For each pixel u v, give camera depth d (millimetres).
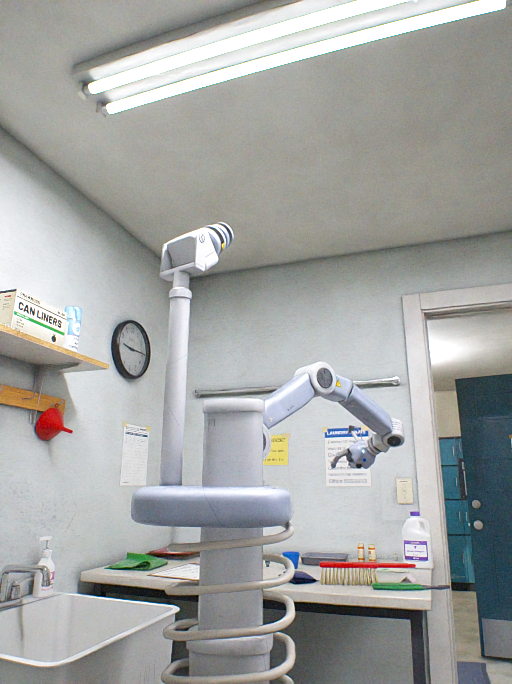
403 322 2406
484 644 3272
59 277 1875
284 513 933
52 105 1559
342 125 1657
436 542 2073
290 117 1622
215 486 1012
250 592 948
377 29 1213
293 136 1714
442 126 1652
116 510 2075
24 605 1420
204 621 941
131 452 2224
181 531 2490
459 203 2117
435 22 1176
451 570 5413
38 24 1266
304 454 2389
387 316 2442
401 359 2359
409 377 2310
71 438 1855
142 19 1261
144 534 2258
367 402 1467
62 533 1754
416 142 1735
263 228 2347
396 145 1753
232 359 2667
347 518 2238
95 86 1391
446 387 6244
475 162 1838
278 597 1036
